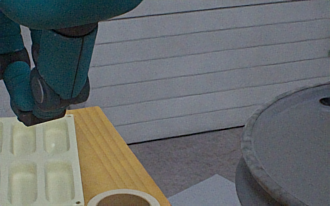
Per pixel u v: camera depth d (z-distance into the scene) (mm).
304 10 3164
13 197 1187
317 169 1322
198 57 3092
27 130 1374
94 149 1335
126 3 340
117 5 335
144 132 3162
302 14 3169
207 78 3150
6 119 1364
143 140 3177
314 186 1273
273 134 1435
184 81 3119
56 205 1120
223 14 3043
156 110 3135
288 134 1435
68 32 349
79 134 1383
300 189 1264
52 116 410
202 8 3000
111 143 1355
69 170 1239
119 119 3094
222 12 3038
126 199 1143
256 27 3122
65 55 359
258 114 1448
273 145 1397
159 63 3043
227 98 3227
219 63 3138
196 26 3026
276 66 3240
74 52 358
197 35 3045
